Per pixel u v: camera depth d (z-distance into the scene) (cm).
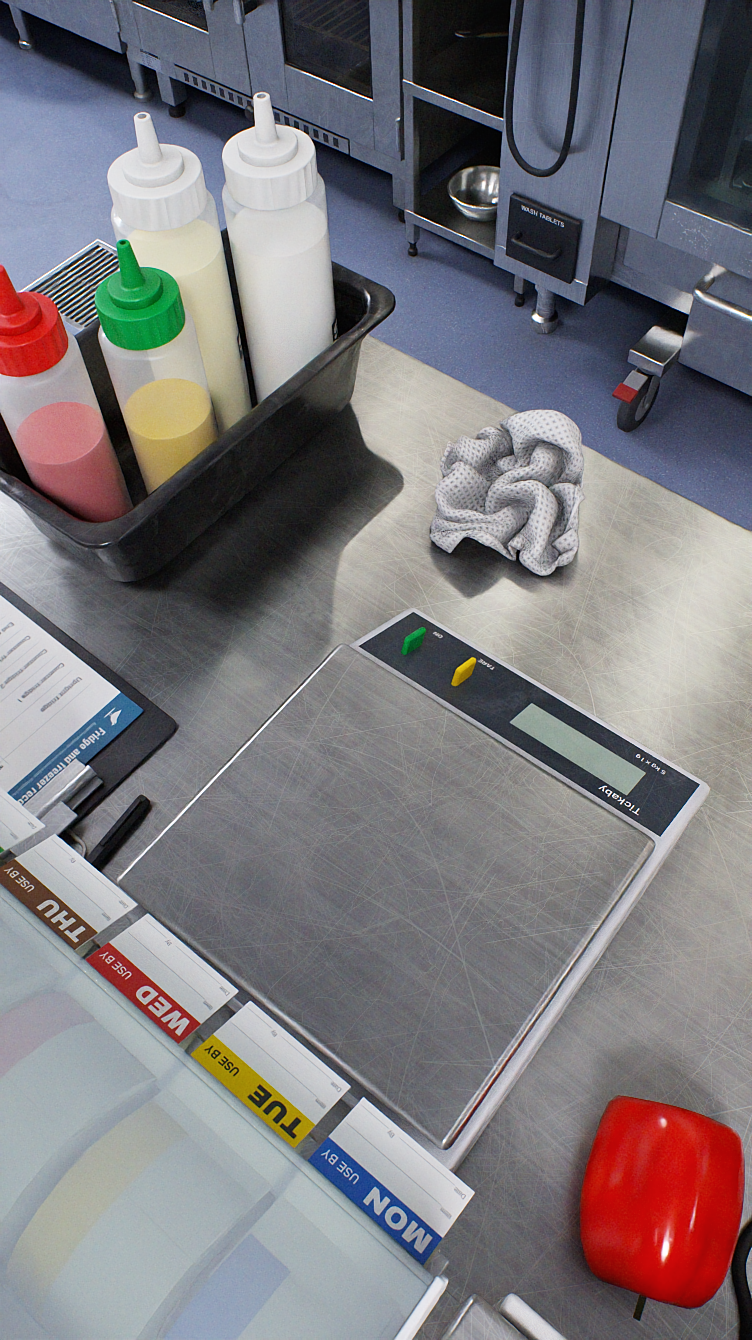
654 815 62.3
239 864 58.5
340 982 54.7
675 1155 49.9
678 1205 48.9
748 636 75.1
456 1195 36.0
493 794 60.3
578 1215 55.5
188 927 56.6
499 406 88.5
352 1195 35.2
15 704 73.4
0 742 71.7
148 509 70.0
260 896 57.4
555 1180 56.5
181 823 59.9
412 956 55.4
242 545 81.1
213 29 238.0
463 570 79.1
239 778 61.4
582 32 158.6
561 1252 54.6
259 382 84.5
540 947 55.4
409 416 88.1
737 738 70.7
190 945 58.1
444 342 227.2
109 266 245.2
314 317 78.4
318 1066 38.6
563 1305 53.3
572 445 78.5
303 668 74.8
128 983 39.4
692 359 196.7
